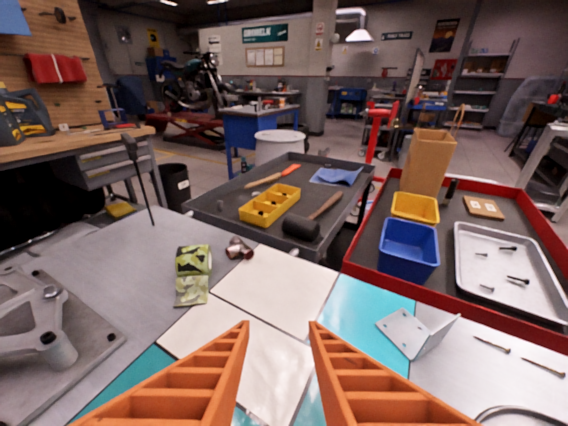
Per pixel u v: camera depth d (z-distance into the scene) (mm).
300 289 396
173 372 75
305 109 5506
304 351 307
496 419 208
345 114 8178
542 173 3046
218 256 468
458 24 5953
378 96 4428
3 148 1210
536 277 542
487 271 558
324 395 80
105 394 263
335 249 1150
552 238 626
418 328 337
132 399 64
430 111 4748
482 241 661
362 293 390
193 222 575
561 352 383
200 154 4246
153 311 358
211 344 96
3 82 1391
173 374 75
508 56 5766
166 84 4719
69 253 472
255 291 391
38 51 1480
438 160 761
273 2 7795
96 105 1814
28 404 246
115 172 1612
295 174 1104
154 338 321
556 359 300
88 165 1466
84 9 6648
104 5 6918
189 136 5467
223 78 6222
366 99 7165
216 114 4404
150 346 310
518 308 442
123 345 312
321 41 4693
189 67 4138
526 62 5669
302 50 5003
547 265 542
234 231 666
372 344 315
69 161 1464
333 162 1188
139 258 461
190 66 4114
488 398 263
